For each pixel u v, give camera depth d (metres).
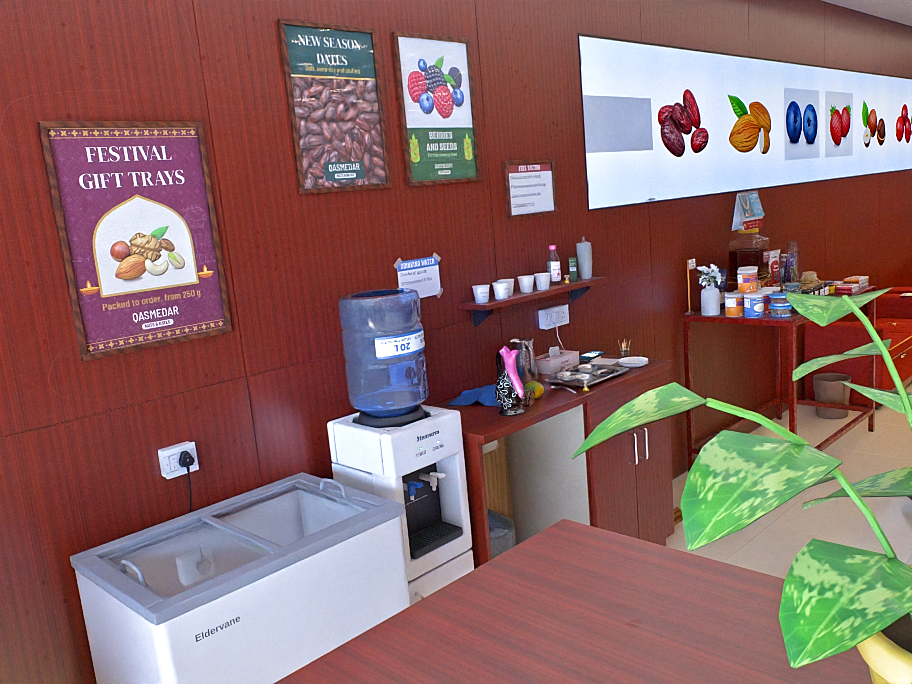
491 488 3.392
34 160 2.043
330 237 2.720
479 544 2.788
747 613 0.608
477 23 3.154
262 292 2.546
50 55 2.053
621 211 3.970
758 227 4.667
